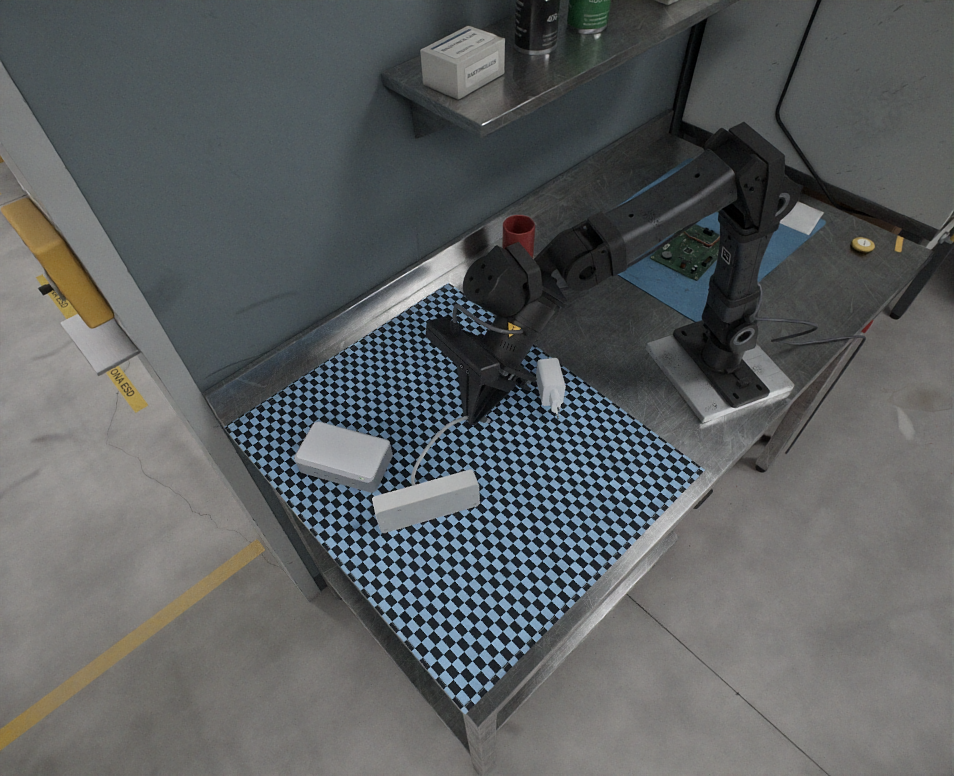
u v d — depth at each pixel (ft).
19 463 6.899
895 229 6.539
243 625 5.729
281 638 5.647
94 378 7.627
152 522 6.403
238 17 2.491
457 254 4.263
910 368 7.315
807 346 3.788
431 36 3.169
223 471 3.972
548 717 5.183
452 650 2.766
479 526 3.129
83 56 2.217
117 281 2.765
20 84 2.142
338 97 3.006
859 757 4.946
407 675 4.805
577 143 4.577
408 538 3.101
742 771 4.907
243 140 2.801
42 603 5.917
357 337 3.953
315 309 3.723
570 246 2.555
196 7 2.370
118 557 6.178
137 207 2.648
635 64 4.505
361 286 3.882
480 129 2.754
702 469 3.286
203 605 5.855
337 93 2.989
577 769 4.948
